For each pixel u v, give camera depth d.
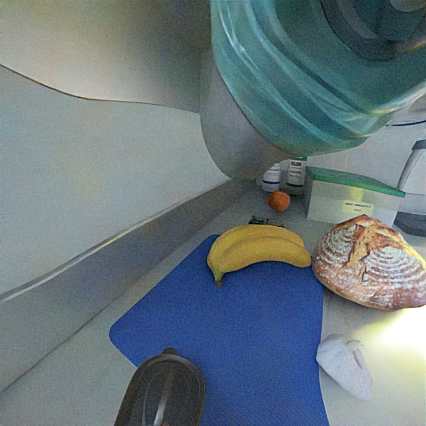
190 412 0.095
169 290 0.248
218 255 0.247
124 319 0.186
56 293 0.131
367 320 0.165
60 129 0.123
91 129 0.157
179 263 0.312
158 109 0.252
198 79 0.314
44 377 0.120
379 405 0.106
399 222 0.411
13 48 0.098
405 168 0.482
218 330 0.187
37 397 0.112
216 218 0.511
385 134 0.521
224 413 0.098
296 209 0.582
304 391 0.108
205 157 0.428
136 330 0.174
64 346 0.138
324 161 0.728
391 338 0.144
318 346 0.134
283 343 0.163
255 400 0.105
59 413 0.105
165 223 0.312
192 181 0.396
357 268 0.190
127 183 0.235
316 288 0.243
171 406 0.095
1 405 0.113
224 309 0.219
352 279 0.191
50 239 0.133
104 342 0.147
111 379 0.116
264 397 0.106
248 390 0.112
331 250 0.234
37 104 0.108
